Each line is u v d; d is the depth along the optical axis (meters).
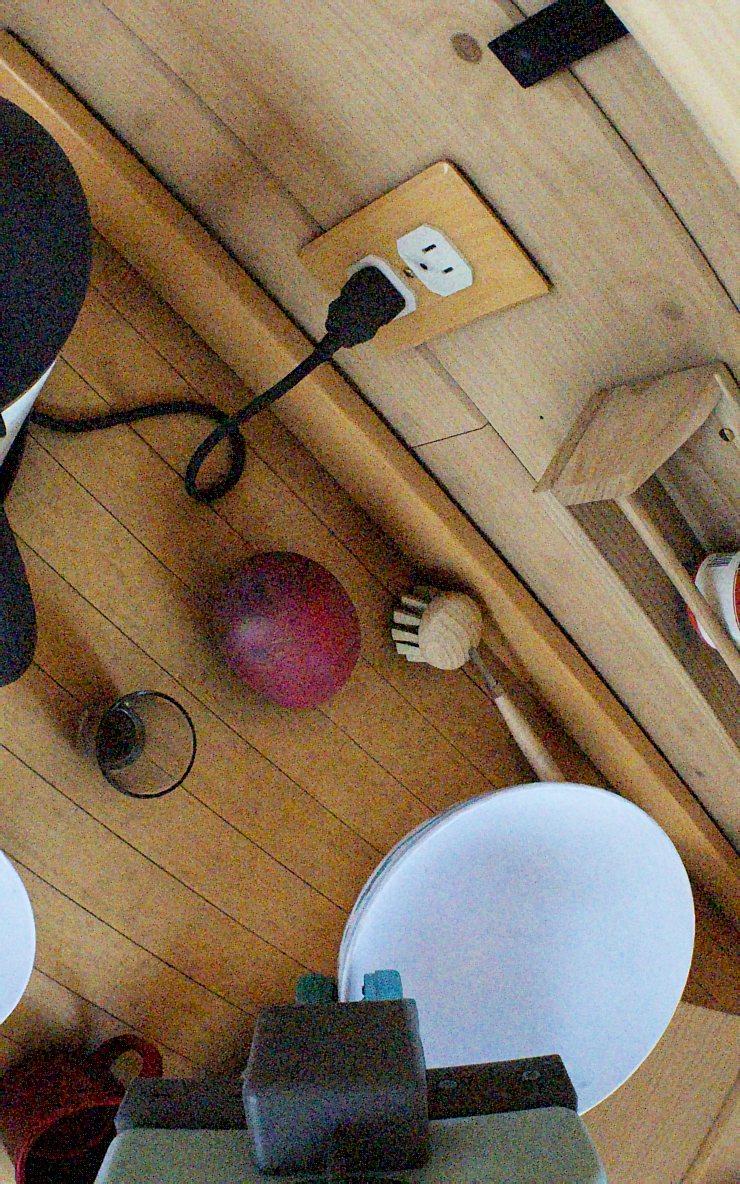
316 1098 0.139
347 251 0.399
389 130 0.337
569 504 0.362
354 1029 0.160
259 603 0.457
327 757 0.541
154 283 0.479
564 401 0.417
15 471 0.419
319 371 0.481
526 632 0.569
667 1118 0.511
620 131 0.282
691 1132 0.491
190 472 0.459
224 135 0.386
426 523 0.532
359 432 0.495
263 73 0.341
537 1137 0.146
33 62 0.386
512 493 0.498
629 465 0.333
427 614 0.539
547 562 0.533
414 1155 0.140
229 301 0.457
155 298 0.486
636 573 0.392
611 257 0.333
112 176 0.417
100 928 0.456
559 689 0.605
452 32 0.281
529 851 0.301
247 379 0.510
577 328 0.375
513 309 0.387
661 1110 0.519
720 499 0.388
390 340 0.436
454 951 0.300
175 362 0.493
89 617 0.462
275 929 0.516
